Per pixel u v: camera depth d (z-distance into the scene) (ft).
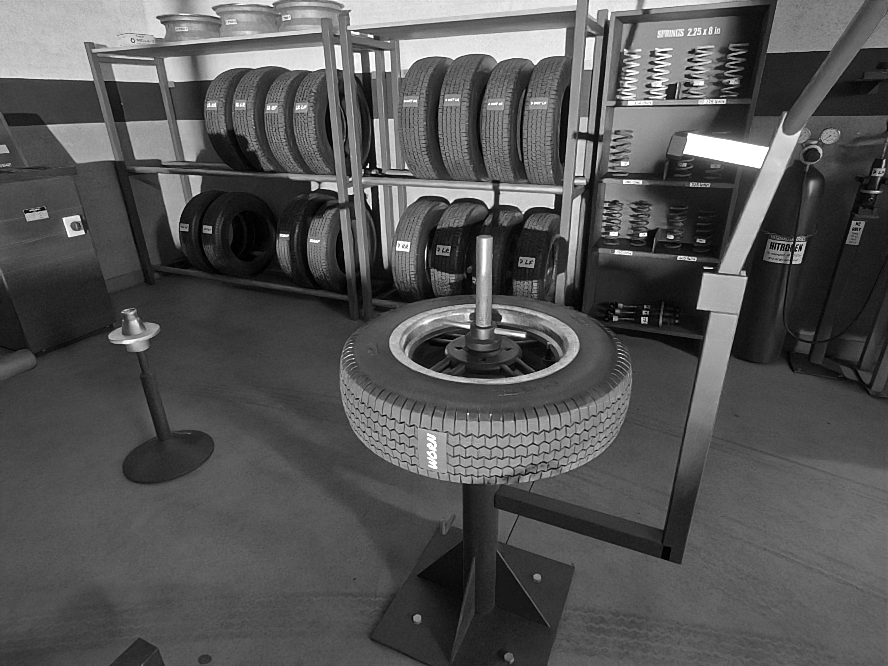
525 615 4.085
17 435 6.587
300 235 9.529
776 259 7.351
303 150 8.696
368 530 5.014
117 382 7.826
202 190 12.597
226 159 9.605
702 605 4.210
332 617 4.167
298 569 4.605
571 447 2.620
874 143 7.004
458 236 8.204
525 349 3.688
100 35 10.592
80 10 10.191
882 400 7.000
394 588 4.407
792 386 7.380
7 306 8.261
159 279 12.533
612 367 2.908
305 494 5.495
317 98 8.380
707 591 4.329
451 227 8.276
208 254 10.568
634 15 6.905
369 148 9.938
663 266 8.718
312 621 4.138
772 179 2.304
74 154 10.496
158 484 5.681
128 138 11.440
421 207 8.786
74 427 6.732
